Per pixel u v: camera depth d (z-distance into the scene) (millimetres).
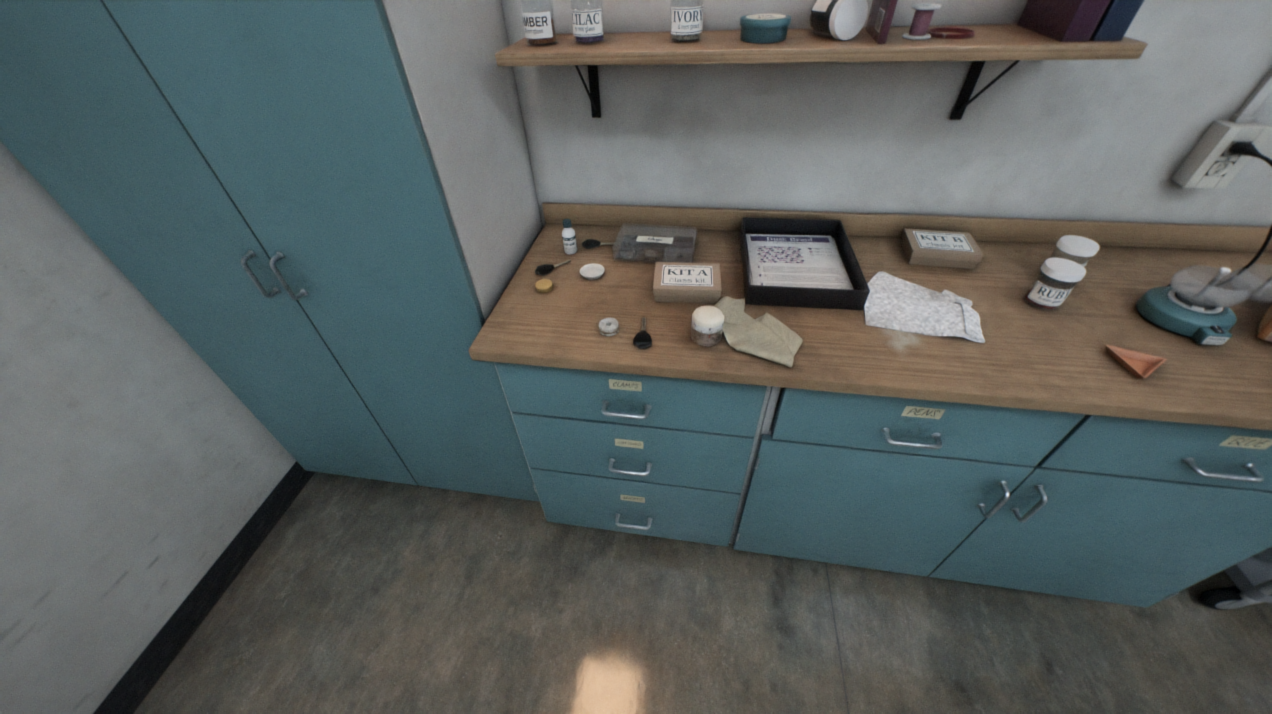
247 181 856
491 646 1304
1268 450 808
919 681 1204
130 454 1177
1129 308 933
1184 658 1217
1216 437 808
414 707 1207
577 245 1212
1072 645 1249
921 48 755
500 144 1028
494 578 1442
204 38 694
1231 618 1281
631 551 1487
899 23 900
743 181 1156
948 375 818
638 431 1067
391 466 1529
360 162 792
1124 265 1045
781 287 953
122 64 743
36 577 1022
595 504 1336
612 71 1038
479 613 1369
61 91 793
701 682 1222
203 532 1372
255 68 712
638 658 1268
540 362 910
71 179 921
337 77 702
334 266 965
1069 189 1049
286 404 1371
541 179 1240
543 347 918
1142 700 1157
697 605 1361
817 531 1236
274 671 1280
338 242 920
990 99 959
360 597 1416
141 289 1118
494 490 1526
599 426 1078
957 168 1057
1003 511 1046
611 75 1043
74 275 1045
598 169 1196
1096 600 1244
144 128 816
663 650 1279
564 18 984
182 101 769
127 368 1156
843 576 1404
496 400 1189
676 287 986
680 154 1136
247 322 1138
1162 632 1263
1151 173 1002
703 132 1093
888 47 762
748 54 799
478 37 898
